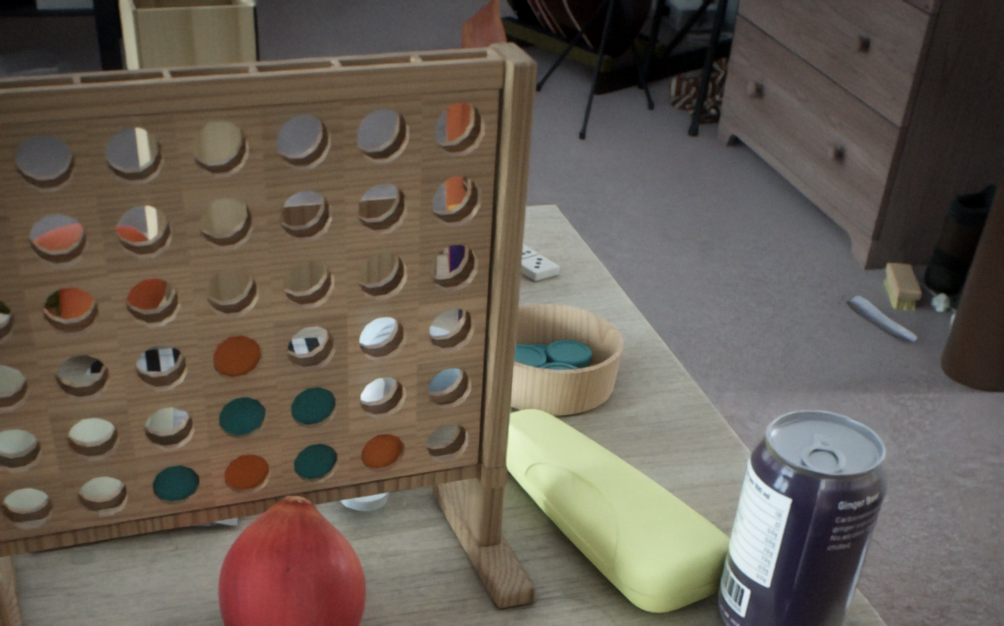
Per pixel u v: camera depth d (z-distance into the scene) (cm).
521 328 86.3
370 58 52.6
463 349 61.6
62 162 296.4
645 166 312.4
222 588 59.8
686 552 66.2
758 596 62.8
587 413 82.5
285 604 58.2
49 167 293.9
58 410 56.3
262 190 53.2
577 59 350.5
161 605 66.1
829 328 253.5
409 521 72.7
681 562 65.7
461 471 66.5
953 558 198.1
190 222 53.0
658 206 294.7
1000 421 229.9
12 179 49.5
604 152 318.0
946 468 217.3
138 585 67.3
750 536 61.6
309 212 96.4
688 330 249.9
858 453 59.7
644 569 65.6
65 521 60.0
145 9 76.6
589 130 329.1
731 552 63.9
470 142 56.4
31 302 52.9
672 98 344.1
